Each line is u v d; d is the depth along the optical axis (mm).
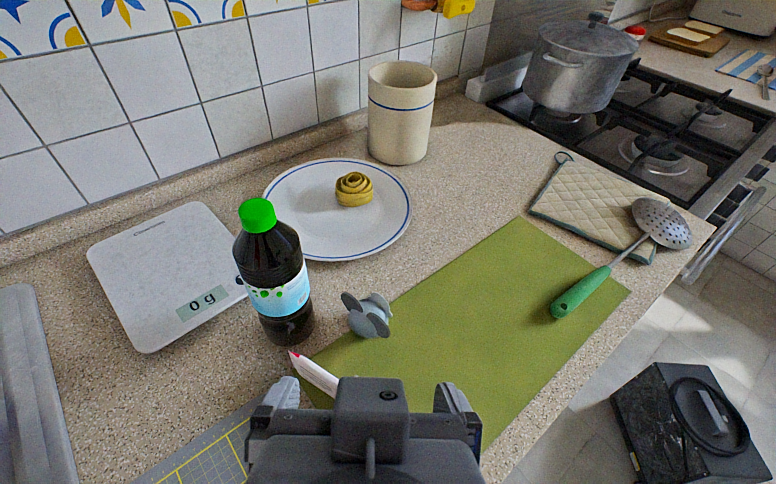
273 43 570
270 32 557
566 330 473
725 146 806
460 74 903
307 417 178
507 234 587
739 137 856
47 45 412
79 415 384
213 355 434
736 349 1475
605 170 721
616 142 819
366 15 643
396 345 450
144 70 484
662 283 535
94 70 451
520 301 501
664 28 1279
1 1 372
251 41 550
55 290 485
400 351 445
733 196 799
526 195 659
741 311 1601
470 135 788
